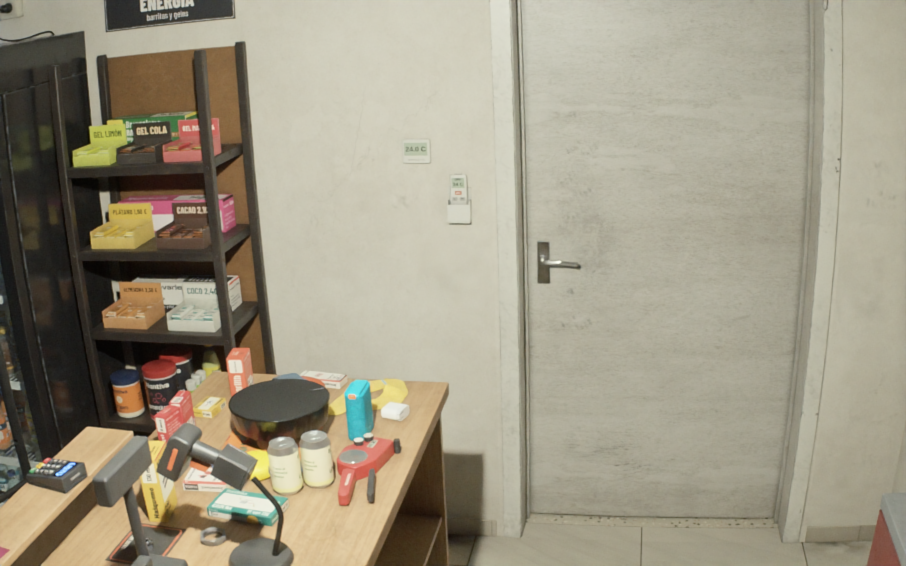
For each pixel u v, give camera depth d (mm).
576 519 3486
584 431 3383
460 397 3246
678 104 2948
